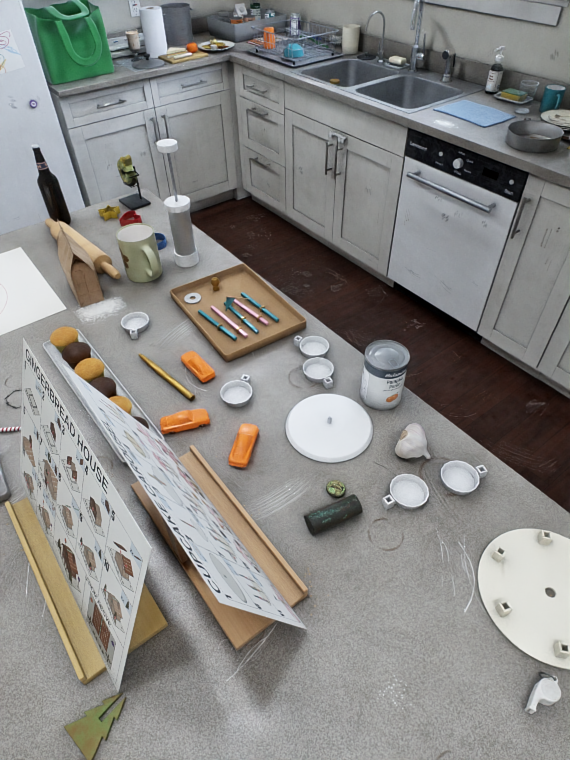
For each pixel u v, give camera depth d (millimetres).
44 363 1150
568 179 1758
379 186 2527
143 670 706
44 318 1265
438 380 2361
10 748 646
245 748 641
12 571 810
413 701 672
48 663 715
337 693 681
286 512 873
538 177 1859
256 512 874
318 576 794
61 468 715
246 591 602
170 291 1292
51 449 737
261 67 2799
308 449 951
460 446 962
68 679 700
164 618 744
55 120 2537
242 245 3231
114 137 2889
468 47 2454
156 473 687
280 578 781
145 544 533
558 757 626
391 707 668
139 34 3073
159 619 742
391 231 2589
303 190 3037
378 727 653
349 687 686
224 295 1307
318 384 1084
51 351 1172
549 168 1801
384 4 2711
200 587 774
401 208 2465
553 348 2136
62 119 2711
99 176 2963
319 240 3236
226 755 636
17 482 928
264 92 2877
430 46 2609
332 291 2865
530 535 826
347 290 2869
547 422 2172
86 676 691
